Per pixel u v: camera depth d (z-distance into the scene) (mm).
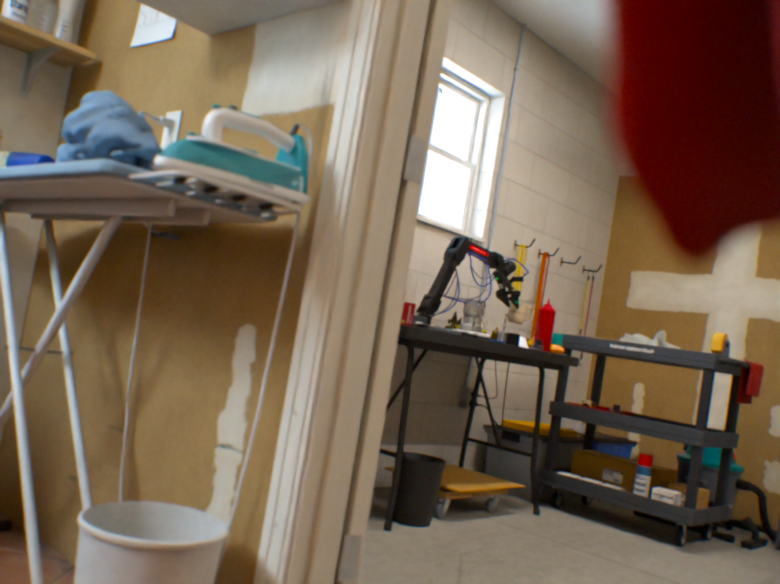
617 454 4438
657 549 3210
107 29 2255
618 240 4936
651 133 237
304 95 1584
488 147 4040
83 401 2017
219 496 1575
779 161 260
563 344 3780
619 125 237
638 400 4690
